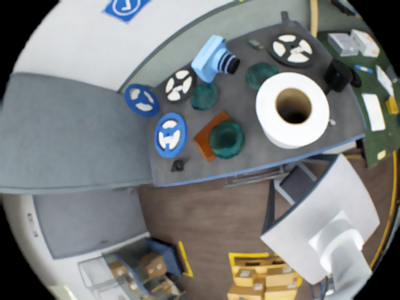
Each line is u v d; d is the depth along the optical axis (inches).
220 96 15.38
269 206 19.11
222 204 54.25
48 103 7.95
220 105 15.36
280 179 37.50
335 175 7.96
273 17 9.76
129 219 75.44
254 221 46.34
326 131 8.99
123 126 20.84
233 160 14.37
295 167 33.51
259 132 12.91
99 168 15.38
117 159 18.54
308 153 10.71
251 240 46.02
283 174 13.95
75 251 32.08
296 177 31.62
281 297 22.14
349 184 6.83
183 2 7.81
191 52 17.05
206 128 15.87
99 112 16.74
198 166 16.77
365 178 20.79
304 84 7.03
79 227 42.61
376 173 16.38
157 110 20.50
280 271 30.00
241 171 14.64
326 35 8.11
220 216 54.43
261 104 9.00
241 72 13.88
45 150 7.78
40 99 6.32
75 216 43.22
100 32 7.57
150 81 21.54
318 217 8.49
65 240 29.95
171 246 66.78
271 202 20.41
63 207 38.07
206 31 13.23
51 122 8.80
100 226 55.30
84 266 31.09
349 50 5.42
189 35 13.54
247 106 13.60
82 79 13.24
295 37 9.04
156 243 69.95
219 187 55.36
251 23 11.69
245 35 13.25
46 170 7.57
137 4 6.19
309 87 6.83
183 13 9.57
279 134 8.30
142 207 87.09
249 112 13.49
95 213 55.90
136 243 69.96
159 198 75.97
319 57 8.25
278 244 10.40
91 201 56.36
